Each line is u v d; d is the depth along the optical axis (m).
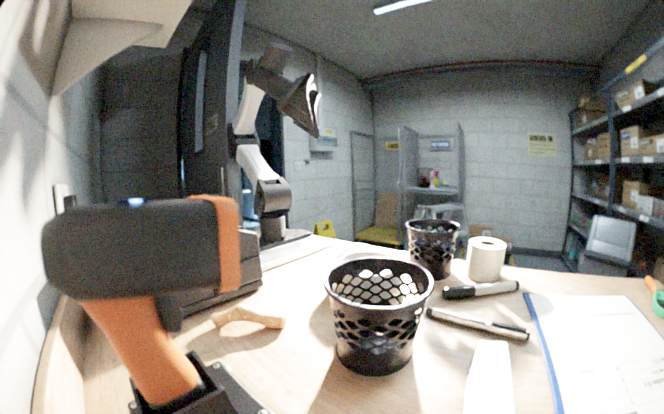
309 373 0.177
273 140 2.049
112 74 0.763
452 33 1.571
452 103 2.588
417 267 0.210
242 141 0.627
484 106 2.330
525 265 2.008
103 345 0.148
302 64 2.067
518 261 2.144
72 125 0.264
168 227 0.082
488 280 0.305
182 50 1.105
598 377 0.068
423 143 2.966
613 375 0.057
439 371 0.163
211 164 0.801
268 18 1.433
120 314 0.069
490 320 0.218
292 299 0.314
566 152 1.746
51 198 0.162
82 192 0.383
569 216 1.818
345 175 2.863
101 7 0.123
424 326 0.234
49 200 0.154
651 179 0.531
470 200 2.696
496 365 0.110
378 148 3.410
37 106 0.091
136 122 0.983
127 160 0.977
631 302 0.115
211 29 0.755
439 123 2.765
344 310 0.164
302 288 0.347
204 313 0.263
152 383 0.075
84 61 0.152
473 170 2.605
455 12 1.237
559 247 1.953
